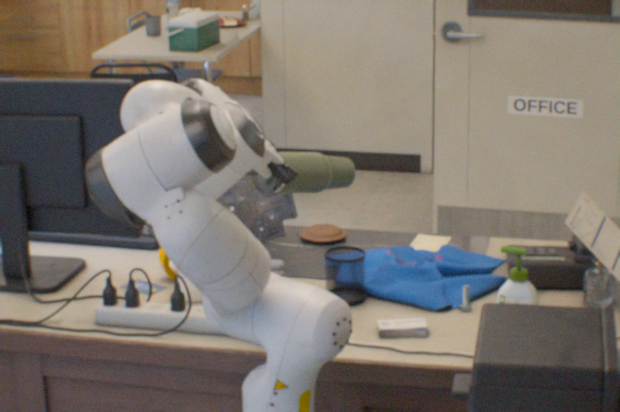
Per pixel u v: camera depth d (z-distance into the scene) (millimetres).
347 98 6710
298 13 6629
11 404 2586
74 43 8495
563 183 5174
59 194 2645
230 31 6598
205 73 6091
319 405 2432
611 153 5084
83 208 2649
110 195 1764
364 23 6572
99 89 2579
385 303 2582
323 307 1886
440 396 2361
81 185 2632
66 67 8559
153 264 2806
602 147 5087
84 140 2617
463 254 2811
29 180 2647
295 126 6817
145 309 2475
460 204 5316
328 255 2788
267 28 6688
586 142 5098
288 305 1902
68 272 2725
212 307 1939
